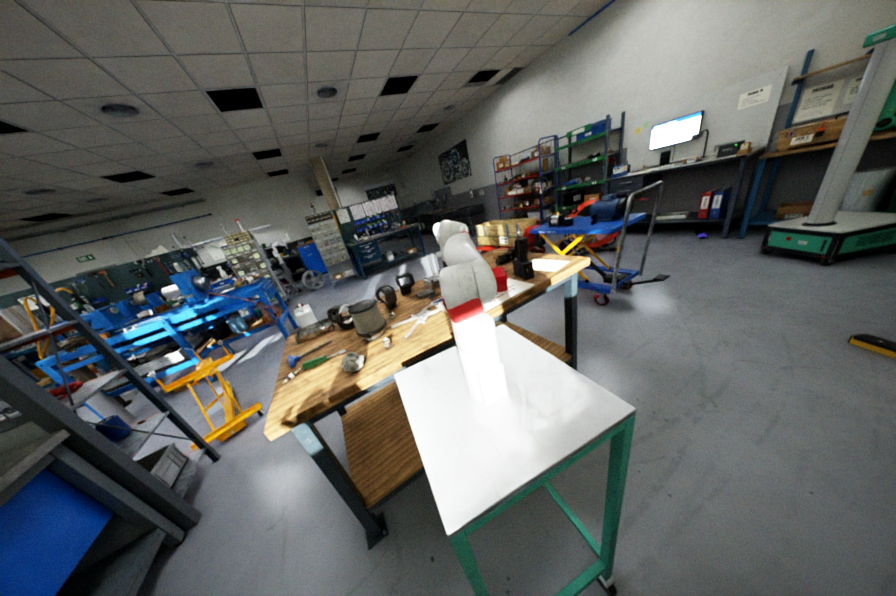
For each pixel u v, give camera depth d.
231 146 4.241
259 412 2.025
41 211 4.679
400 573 0.944
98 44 1.870
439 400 0.574
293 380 0.891
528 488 0.387
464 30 2.945
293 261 7.864
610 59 3.420
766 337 1.467
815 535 0.771
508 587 0.840
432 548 0.986
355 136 5.535
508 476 0.390
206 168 4.897
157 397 1.479
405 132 6.310
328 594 0.943
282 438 1.757
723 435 1.075
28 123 2.441
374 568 0.977
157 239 6.281
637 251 3.087
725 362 1.389
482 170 6.494
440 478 0.415
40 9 1.550
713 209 2.864
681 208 3.393
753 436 1.044
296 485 1.394
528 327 2.207
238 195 6.803
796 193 2.570
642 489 0.982
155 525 1.179
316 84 3.169
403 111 4.890
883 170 2.004
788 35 2.279
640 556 0.825
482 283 0.413
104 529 1.161
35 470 0.889
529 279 1.161
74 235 5.629
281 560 1.084
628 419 0.437
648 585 0.768
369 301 1.032
